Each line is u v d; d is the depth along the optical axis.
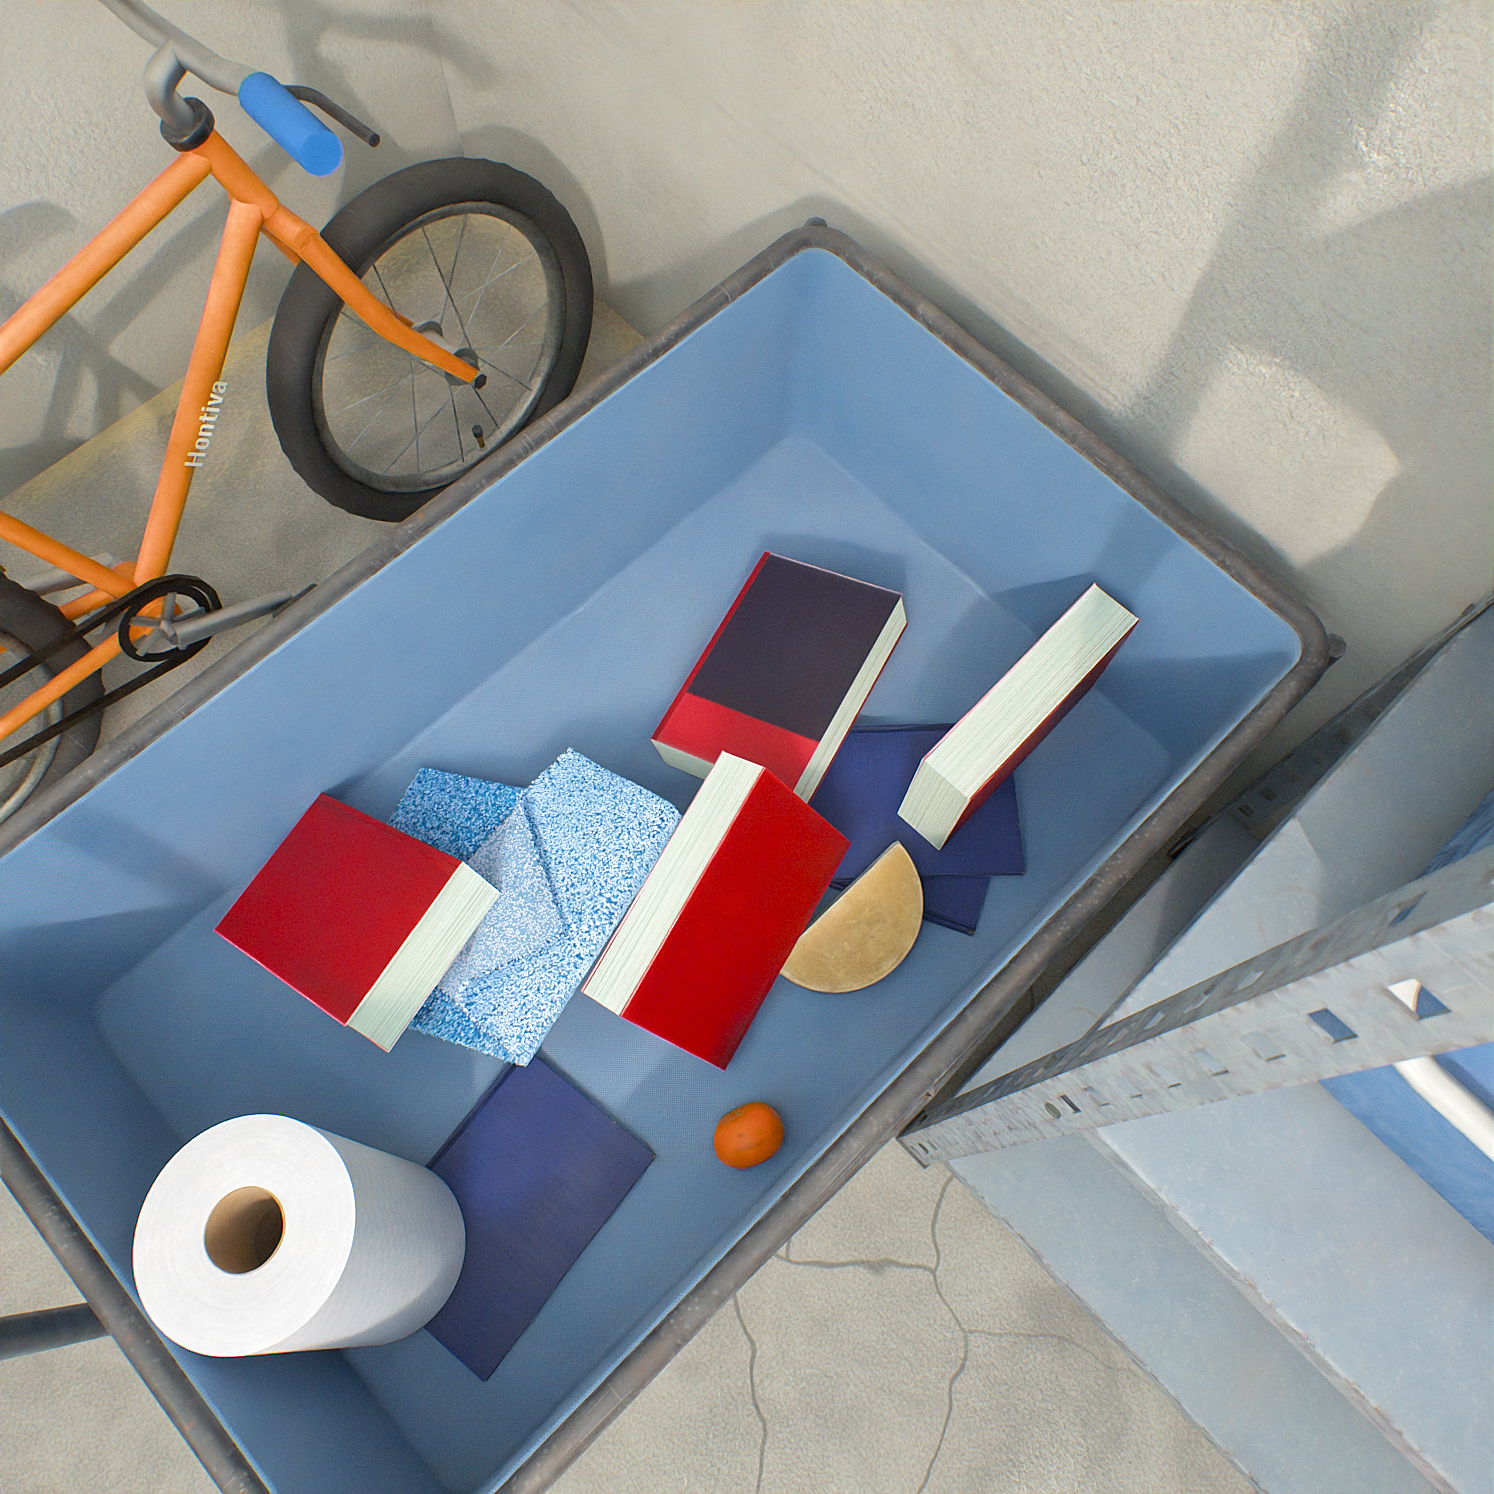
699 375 0.950
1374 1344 0.631
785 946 0.934
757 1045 0.952
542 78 1.301
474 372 1.256
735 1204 0.911
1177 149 0.769
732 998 0.906
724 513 1.123
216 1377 0.675
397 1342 0.875
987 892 0.999
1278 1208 0.654
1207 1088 0.489
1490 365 0.708
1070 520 0.927
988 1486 1.093
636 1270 0.894
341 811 0.954
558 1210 0.898
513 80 1.351
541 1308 0.884
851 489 1.134
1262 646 0.855
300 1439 0.706
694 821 0.881
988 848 0.990
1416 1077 0.537
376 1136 0.925
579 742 1.041
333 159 0.823
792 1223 0.679
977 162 0.906
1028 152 0.863
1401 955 0.321
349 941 0.858
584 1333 0.878
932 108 0.904
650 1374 0.651
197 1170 0.693
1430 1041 0.339
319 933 0.879
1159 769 1.039
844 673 0.983
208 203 1.360
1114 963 1.162
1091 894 0.747
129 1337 0.652
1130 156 0.800
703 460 1.061
